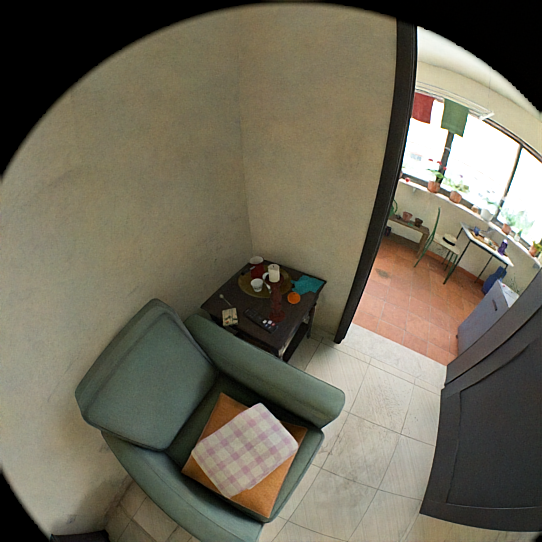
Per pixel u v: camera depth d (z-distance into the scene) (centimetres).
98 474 48.9
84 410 31.1
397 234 245.1
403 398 119.2
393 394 121.6
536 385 35.6
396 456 95.1
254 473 48.4
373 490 82.9
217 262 96.7
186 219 66.7
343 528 68.5
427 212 195.1
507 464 33.0
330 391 65.7
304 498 82.6
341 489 85.3
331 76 28.1
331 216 78.9
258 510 46.2
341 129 46.3
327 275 106.2
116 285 50.8
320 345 145.9
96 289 43.5
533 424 29.5
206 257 88.0
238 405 70.4
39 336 25.1
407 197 196.5
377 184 57.9
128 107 17.1
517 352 53.2
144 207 47.4
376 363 136.7
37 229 15.7
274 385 67.6
